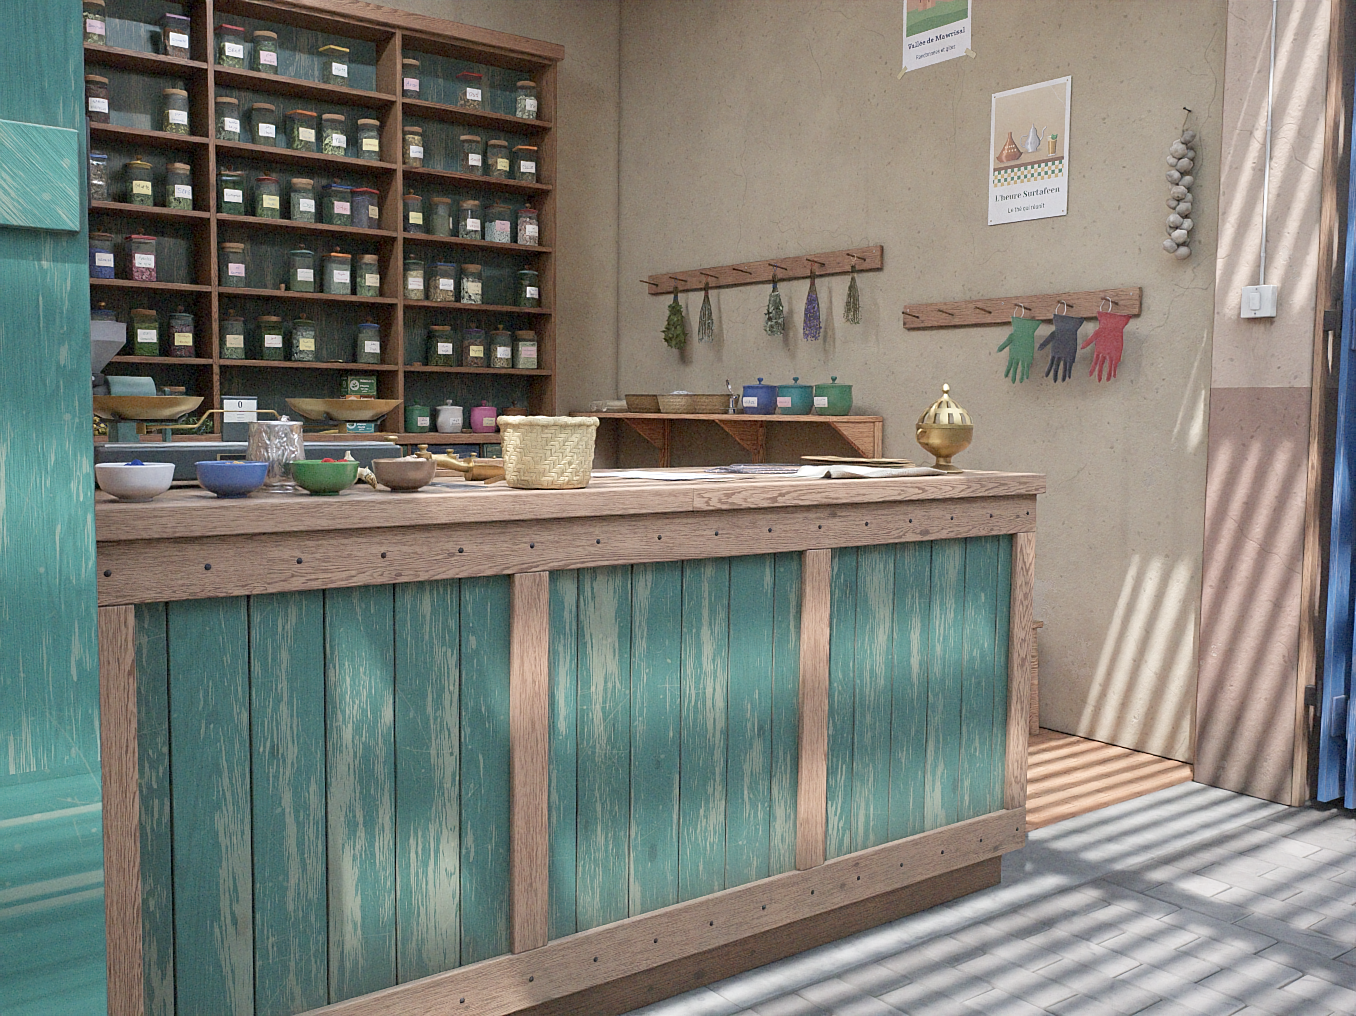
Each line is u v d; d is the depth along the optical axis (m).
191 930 1.612
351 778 1.732
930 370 4.347
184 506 1.545
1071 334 3.804
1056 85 3.892
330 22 4.746
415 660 1.779
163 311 4.591
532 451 1.894
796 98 4.822
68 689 1.267
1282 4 3.188
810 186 4.780
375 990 1.776
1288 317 3.207
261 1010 1.677
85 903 1.291
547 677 1.898
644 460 5.701
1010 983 2.222
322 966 1.725
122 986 1.551
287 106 4.815
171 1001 1.603
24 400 1.223
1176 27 3.577
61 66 1.224
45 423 1.237
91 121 4.280
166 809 1.583
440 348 5.125
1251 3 3.251
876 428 4.512
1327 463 3.245
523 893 1.898
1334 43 3.091
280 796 1.672
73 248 1.242
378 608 1.739
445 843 1.828
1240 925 2.486
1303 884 2.707
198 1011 1.625
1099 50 3.776
